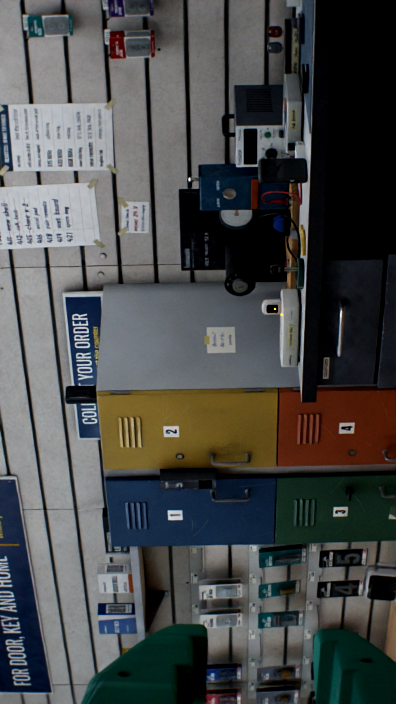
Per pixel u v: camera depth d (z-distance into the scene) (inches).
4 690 209.02
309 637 201.25
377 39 135.07
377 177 136.31
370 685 7.24
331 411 146.77
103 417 146.78
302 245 129.42
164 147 146.52
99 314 159.61
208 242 148.84
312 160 119.65
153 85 141.55
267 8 136.41
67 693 210.10
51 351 164.71
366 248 127.83
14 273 157.57
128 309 154.90
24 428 172.85
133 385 145.78
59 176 148.63
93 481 179.19
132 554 177.00
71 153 146.72
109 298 156.35
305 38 120.07
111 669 7.34
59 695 210.45
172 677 7.28
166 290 157.30
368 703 7.05
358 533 159.46
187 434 148.59
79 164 147.65
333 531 159.13
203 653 7.86
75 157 147.06
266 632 200.51
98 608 188.81
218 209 140.51
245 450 150.30
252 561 189.74
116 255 155.68
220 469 153.12
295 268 134.76
